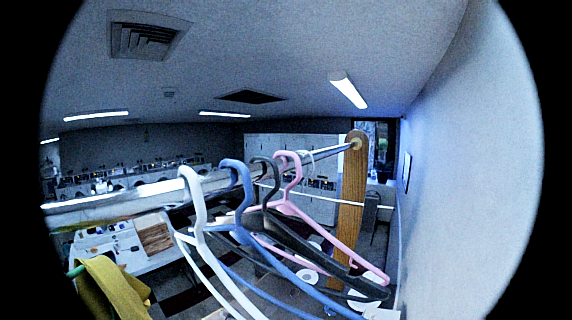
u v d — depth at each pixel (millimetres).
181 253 1216
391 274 1183
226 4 345
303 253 195
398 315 377
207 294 1381
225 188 153
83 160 1610
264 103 2207
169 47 476
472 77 240
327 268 178
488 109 181
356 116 3777
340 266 168
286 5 385
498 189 128
